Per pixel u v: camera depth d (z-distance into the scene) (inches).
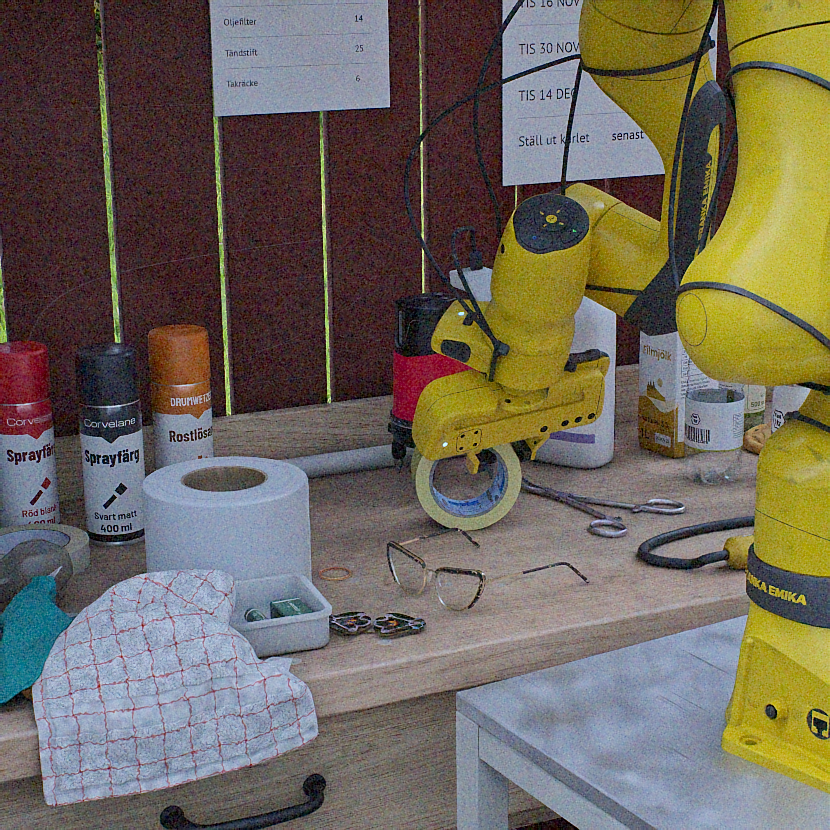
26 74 69.34
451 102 77.58
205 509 59.49
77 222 71.65
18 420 66.92
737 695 50.55
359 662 56.29
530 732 51.52
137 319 73.74
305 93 74.40
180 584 55.54
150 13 70.88
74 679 53.17
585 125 80.62
